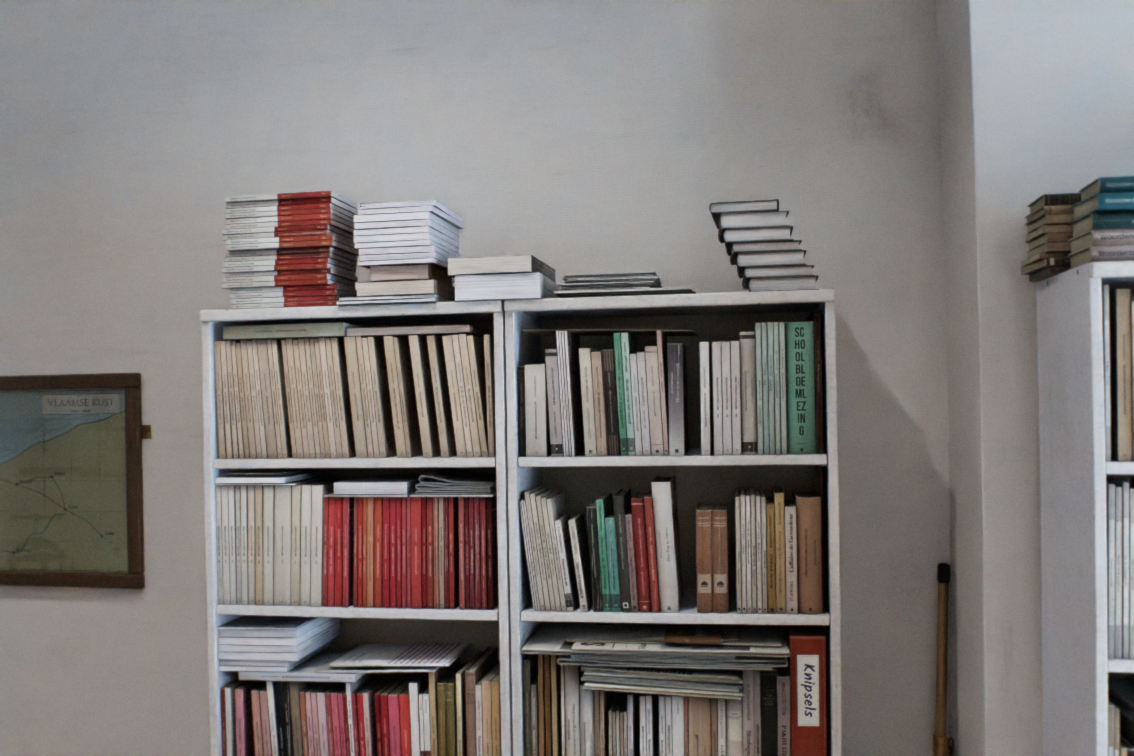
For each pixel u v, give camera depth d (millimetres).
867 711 2161
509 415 1979
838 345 2177
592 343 2229
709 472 2188
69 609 2456
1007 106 1840
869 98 2170
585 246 2263
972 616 1934
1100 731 1522
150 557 2423
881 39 2166
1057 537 1708
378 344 2066
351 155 2350
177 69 2421
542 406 1980
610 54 2258
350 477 2314
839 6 2180
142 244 2432
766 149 2203
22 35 2489
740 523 2062
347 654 2123
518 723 1972
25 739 2474
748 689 1916
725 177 2216
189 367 2410
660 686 1915
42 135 2477
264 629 2068
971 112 1859
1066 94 1824
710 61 2223
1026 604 1829
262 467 2063
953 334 2067
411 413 2063
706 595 1930
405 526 2024
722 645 1932
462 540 2005
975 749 1913
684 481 2196
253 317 2054
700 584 1933
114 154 2445
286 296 2049
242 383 2083
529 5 2287
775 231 1914
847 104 2177
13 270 2487
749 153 2209
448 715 2008
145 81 2434
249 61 2392
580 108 2267
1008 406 1837
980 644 1870
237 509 2082
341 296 2053
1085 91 1819
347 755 2042
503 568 1979
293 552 2061
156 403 2423
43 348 2472
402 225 1998
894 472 2156
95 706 2444
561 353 1975
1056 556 1714
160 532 2419
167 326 2420
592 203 2262
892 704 2153
